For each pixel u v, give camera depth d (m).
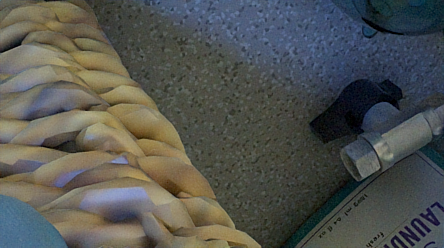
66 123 0.230
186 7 0.424
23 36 0.291
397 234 0.492
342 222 0.523
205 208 0.208
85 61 0.288
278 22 0.454
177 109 0.455
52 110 0.246
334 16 0.469
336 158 0.530
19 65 0.272
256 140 0.492
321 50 0.478
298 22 0.460
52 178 0.212
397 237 0.491
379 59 0.501
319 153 0.521
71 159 0.213
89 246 0.194
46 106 0.245
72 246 0.193
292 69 0.476
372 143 0.458
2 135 0.236
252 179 0.507
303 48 0.471
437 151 0.571
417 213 0.494
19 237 0.094
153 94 0.443
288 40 0.463
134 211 0.199
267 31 0.454
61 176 0.212
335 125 0.491
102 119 0.232
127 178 0.201
